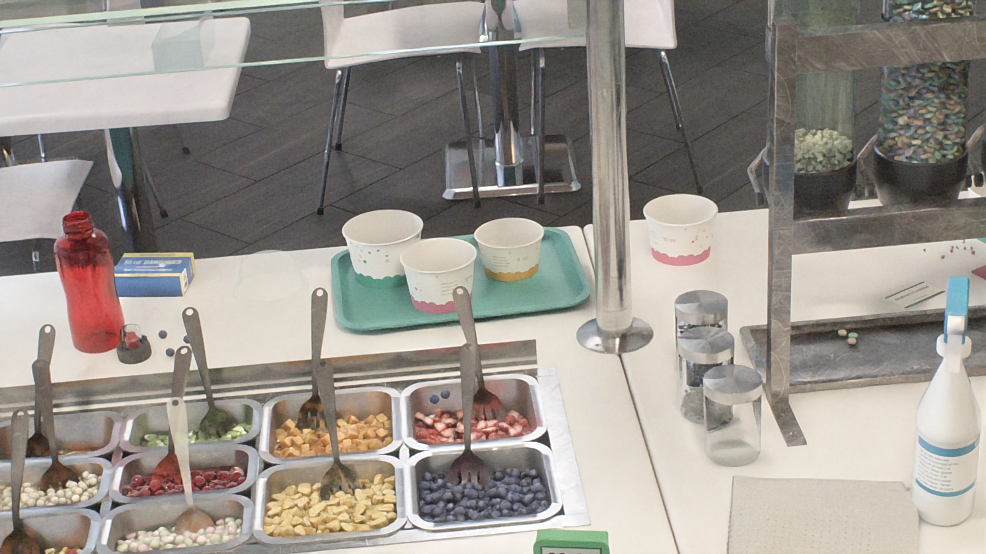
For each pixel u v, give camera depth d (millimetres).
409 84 5623
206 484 1987
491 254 2367
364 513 1907
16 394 2147
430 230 4588
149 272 2414
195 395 2160
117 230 4720
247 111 5494
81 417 2121
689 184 4752
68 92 3554
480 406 2143
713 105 5278
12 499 1917
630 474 1938
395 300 2357
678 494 1896
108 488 1972
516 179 4792
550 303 2288
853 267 2364
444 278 2279
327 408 2007
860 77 5414
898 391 2063
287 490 1978
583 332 2237
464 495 1943
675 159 4917
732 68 5563
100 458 2032
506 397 2150
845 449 1956
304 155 5126
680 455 1967
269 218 4727
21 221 3716
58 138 5386
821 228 1951
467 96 5487
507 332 2259
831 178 1962
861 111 5159
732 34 5864
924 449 1781
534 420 2067
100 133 5402
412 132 5237
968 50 1863
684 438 1999
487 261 2383
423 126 5276
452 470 1986
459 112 5364
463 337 2255
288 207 4787
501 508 1892
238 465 2039
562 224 4569
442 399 2145
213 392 2163
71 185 3894
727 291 2324
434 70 5730
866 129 5027
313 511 1900
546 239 2492
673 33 4513
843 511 1823
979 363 2083
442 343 2243
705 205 2436
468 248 2342
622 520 1858
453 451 1996
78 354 2280
